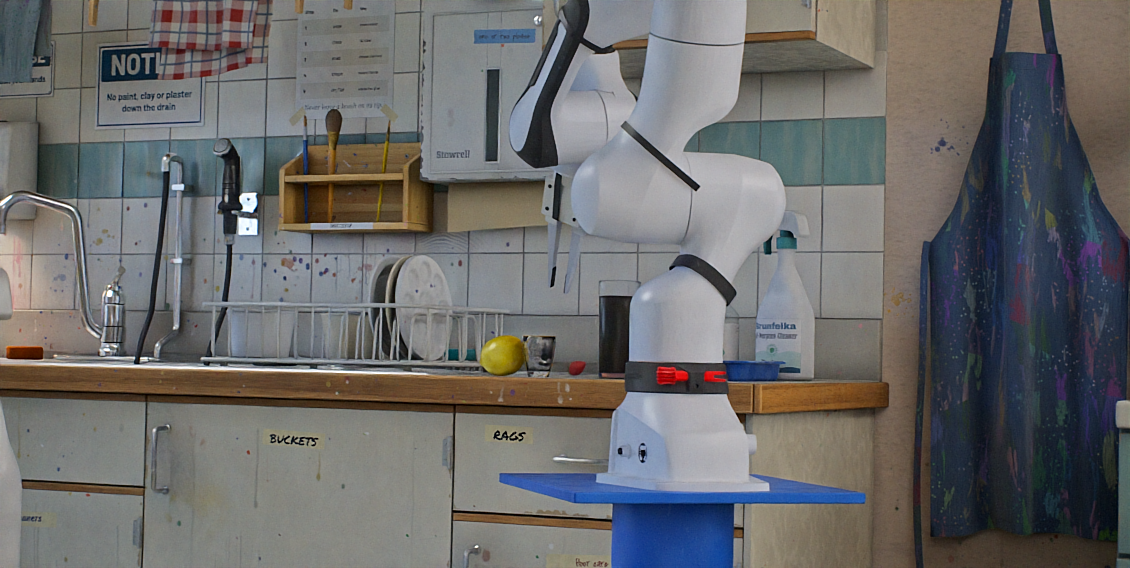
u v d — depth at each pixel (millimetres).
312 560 3021
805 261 3321
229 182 3719
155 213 3887
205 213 3836
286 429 3050
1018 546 3160
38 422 3252
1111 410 3072
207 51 3630
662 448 2247
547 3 3182
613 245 3470
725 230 2330
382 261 3243
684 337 2315
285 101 3769
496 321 3376
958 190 3224
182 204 3831
